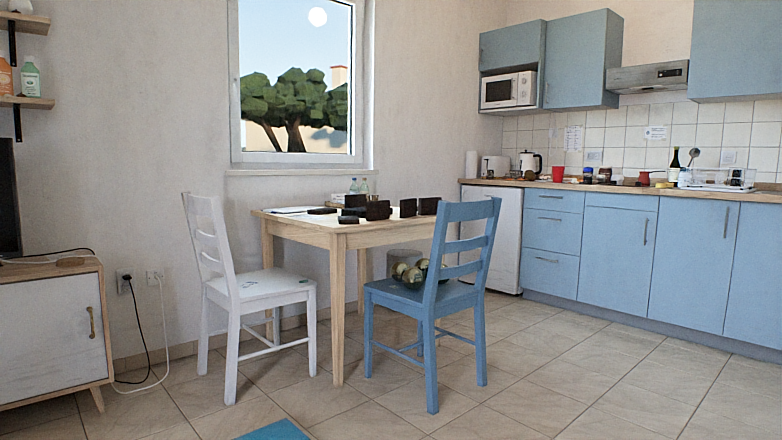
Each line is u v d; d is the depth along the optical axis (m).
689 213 2.395
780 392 1.904
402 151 3.119
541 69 3.213
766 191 2.429
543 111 3.448
